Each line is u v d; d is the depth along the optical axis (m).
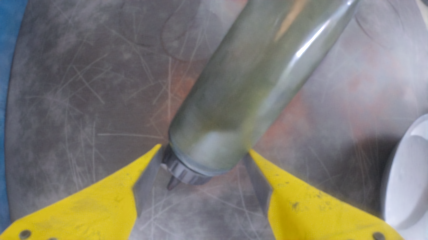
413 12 0.184
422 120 0.130
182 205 0.172
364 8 0.187
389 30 0.182
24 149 0.187
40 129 0.188
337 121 0.174
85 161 0.181
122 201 0.074
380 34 0.182
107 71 0.191
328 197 0.071
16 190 0.182
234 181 0.173
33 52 0.201
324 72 0.180
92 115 0.186
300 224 0.059
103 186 0.080
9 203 0.180
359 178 0.166
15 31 0.201
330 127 0.174
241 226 0.168
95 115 0.186
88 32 0.198
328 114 0.175
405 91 0.173
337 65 0.180
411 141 0.153
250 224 0.167
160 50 0.191
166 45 0.191
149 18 0.196
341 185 0.166
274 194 0.082
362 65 0.179
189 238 0.168
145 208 0.174
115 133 0.183
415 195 0.146
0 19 0.171
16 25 0.201
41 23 0.206
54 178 0.181
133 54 0.192
